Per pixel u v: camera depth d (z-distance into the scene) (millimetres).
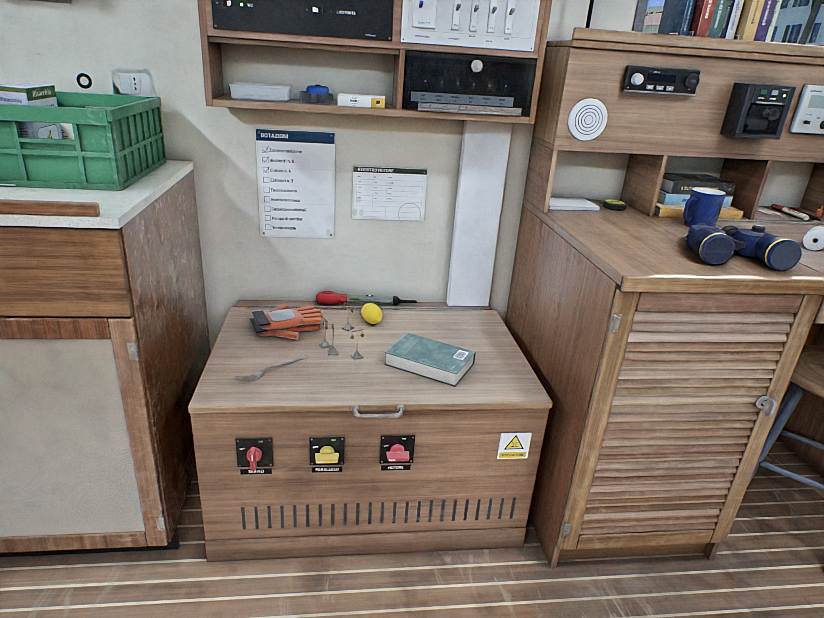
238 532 1346
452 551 1446
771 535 1566
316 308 1655
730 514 1387
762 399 1239
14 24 1330
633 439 1258
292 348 1429
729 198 1572
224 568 1356
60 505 1241
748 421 1275
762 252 1167
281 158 1523
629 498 1335
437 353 1377
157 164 1389
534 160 1557
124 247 1032
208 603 1269
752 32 1384
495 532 1438
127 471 1224
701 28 1367
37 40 1349
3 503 1222
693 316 1138
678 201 1558
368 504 1356
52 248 1002
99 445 1189
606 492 1318
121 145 1169
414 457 1312
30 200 966
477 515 1411
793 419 1926
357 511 1360
